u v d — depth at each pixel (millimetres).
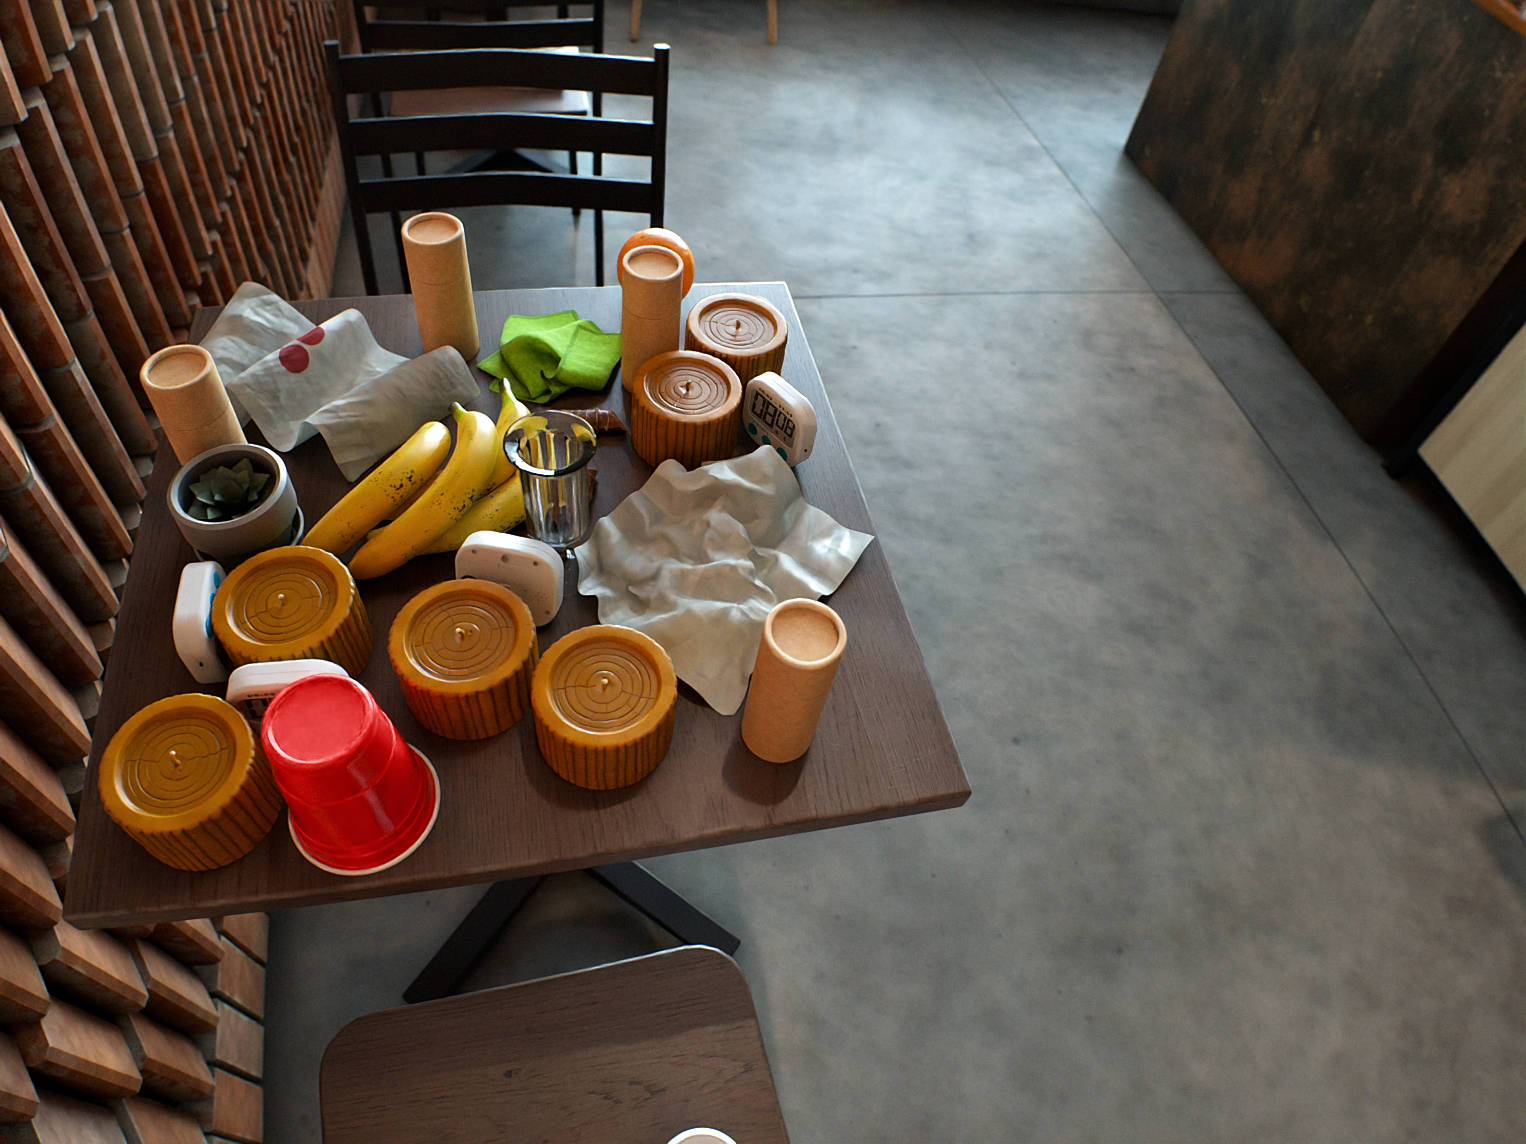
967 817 1431
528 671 607
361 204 1196
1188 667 1664
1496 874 1470
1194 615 1743
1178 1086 1215
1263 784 1531
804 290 2219
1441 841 1499
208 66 1189
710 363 794
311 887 548
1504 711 1694
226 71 1270
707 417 752
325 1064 732
